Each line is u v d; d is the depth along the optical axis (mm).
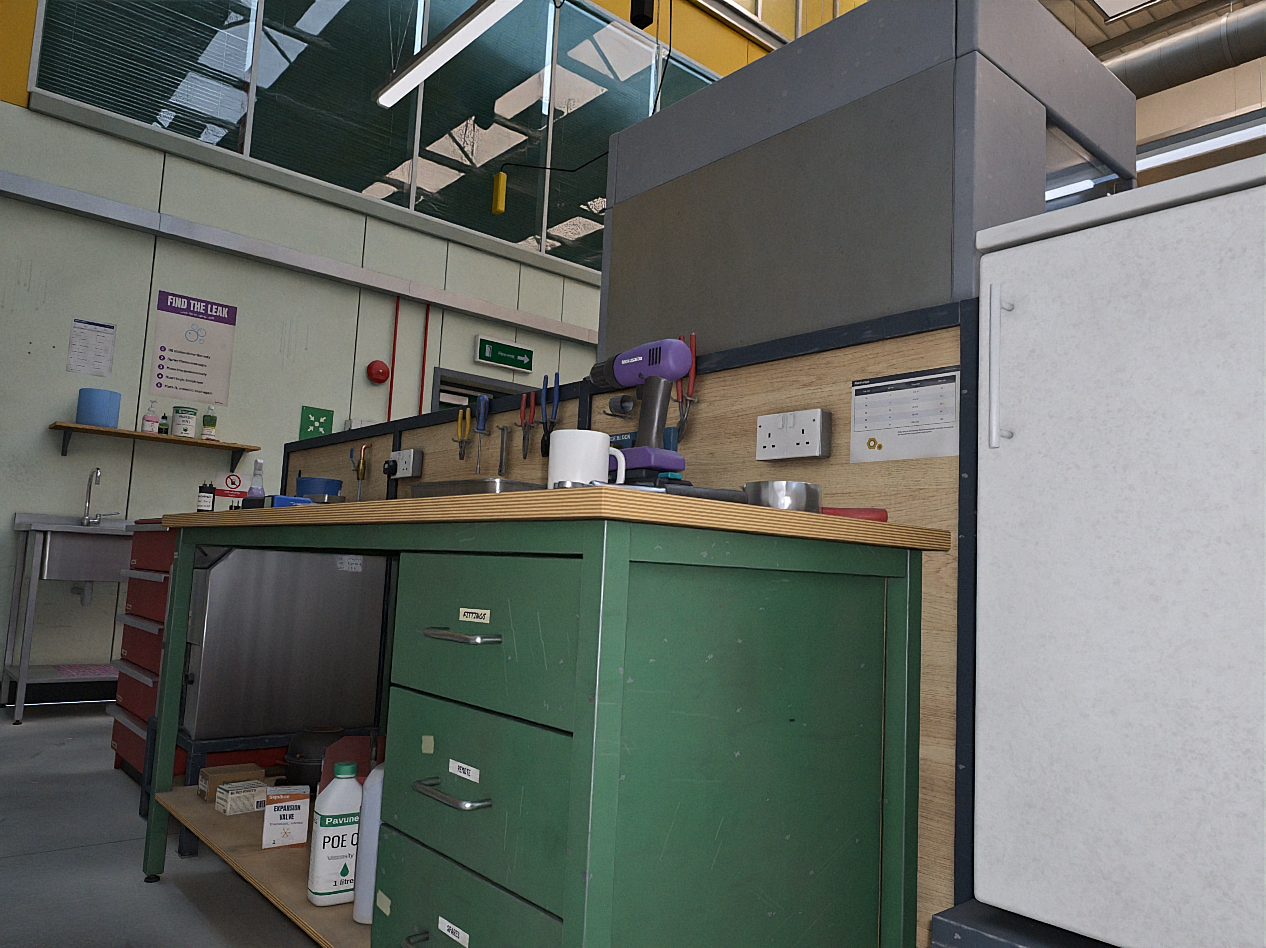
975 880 1072
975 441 1421
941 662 1438
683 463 1286
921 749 1448
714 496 1163
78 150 4784
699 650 1126
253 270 5353
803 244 1762
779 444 1686
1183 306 964
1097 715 987
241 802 2070
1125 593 978
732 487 1823
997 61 1569
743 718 1172
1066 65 1756
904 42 1634
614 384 1364
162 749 2221
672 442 1761
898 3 1653
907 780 1341
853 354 1630
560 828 998
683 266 2023
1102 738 981
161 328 5003
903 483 1524
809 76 1800
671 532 1055
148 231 4952
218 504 5163
